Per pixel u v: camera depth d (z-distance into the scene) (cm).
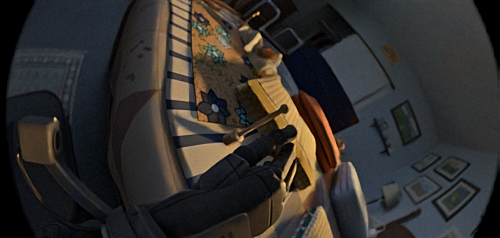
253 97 28.7
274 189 8.4
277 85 42.6
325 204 44.2
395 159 182.7
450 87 72.5
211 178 7.8
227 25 46.8
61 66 28.4
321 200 42.8
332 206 48.1
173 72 19.7
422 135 151.5
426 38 86.2
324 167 54.3
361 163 220.9
